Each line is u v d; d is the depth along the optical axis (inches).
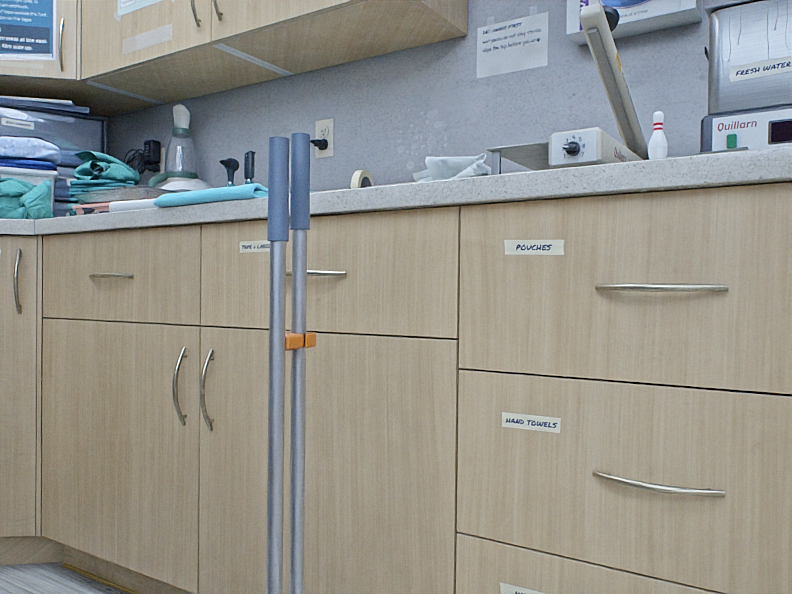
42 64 83.62
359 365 46.38
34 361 68.65
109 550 62.46
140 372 59.81
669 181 34.23
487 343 40.99
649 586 35.78
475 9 68.31
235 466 53.17
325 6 62.55
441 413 42.79
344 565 47.16
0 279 67.97
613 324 36.78
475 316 41.43
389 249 44.96
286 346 33.63
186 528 56.45
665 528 35.33
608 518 36.97
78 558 68.69
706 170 33.27
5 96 85.04
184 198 54.14
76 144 89.33
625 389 36.44
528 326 39.52
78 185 81.46
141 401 59.74
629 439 36.33
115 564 65.21
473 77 68.46
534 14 64.74
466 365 41.79
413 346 43.94
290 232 49.86
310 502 48.87
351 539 46.81
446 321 42.57
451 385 42.38
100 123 90.90
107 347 62.53
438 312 42.89
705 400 34.24
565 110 63.15
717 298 33.91
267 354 51.20
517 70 65.77
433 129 71.09
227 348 53.63
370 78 75.60
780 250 32.37
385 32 68.05
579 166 38.48
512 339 40.08
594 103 61.64
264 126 84.72
